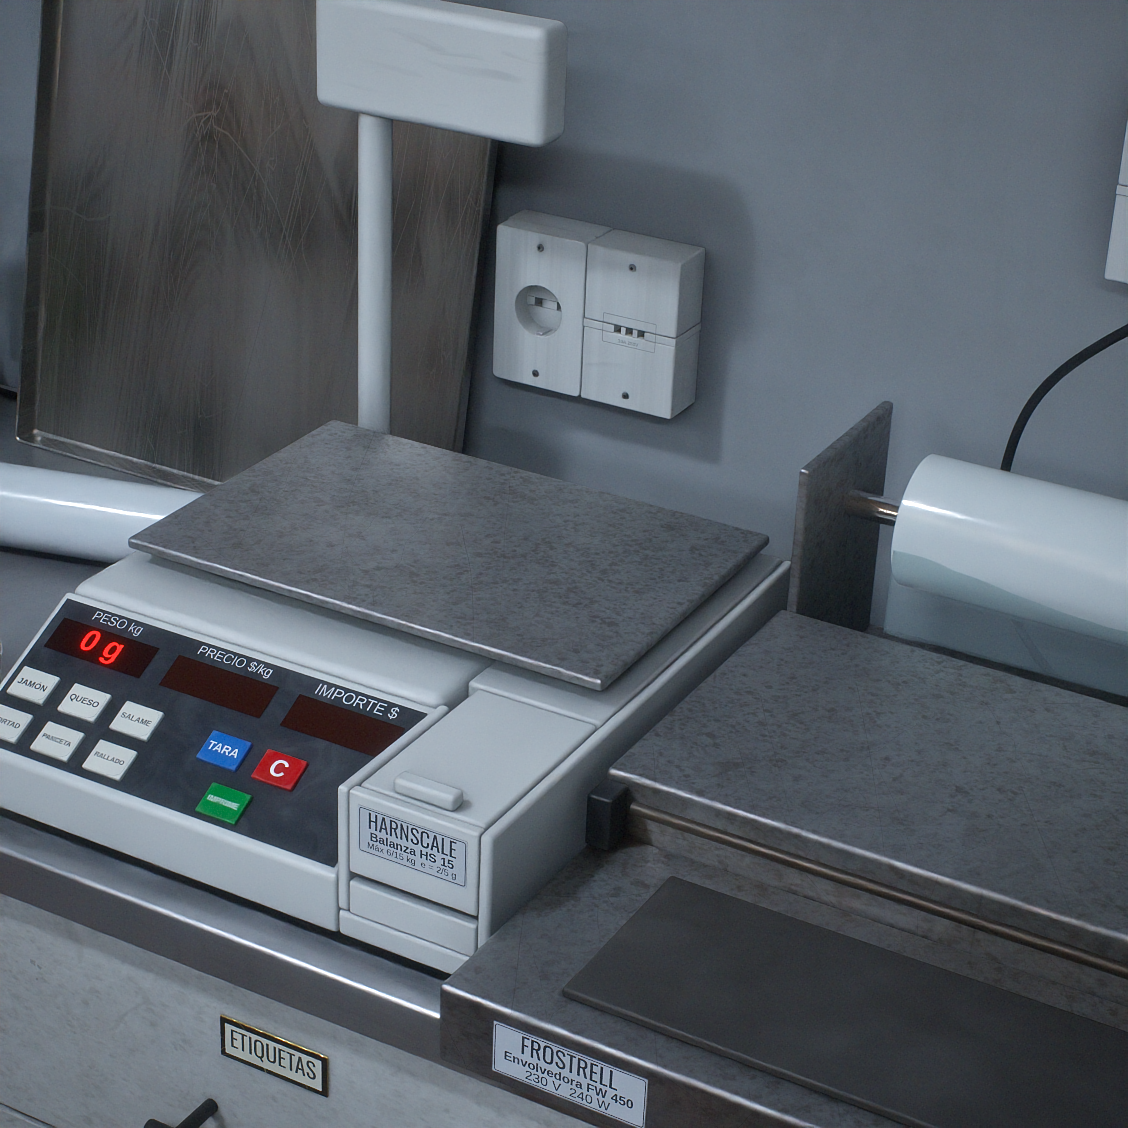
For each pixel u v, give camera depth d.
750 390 1.729
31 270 1.945
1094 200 1.549
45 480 1.773
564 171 1.736
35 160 1.916
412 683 1.418
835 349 1.683
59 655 1.483
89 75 1.891
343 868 1.334
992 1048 1.200
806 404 1.711
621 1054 1.196
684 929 1.282
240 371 1.881
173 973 1.439
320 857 1.351
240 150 1.838
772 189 1.659
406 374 1.809
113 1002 1.478
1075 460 1.625
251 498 1.595
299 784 1.386
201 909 1.395
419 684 1.418
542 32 1.522
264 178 1.833
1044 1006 1.234
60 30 1.895
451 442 1.803
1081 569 1.472
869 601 1.676
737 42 1.630
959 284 1.618
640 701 1.411
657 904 1.303
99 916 1.422
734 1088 1.173
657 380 1.715
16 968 1.512
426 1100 1.373
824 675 1.472
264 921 1.386
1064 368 1.459
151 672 1.460
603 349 1.728
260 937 1.372
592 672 1.398
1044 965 1.265
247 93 1.824
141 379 1.929
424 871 1.304
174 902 1.400
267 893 1.372
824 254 1.659
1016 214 1.579
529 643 1.427
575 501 1.611
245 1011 1.420
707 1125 1.183
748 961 1.259
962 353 1.636
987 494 1.508
